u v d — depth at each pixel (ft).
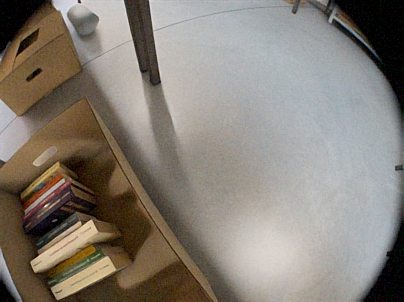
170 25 2.695
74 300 1.268
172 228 1.644
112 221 1.639
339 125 2.046
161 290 1.437
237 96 2.127
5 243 0.885
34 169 1.345
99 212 1.662
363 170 1.827
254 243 1.593
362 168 1.837
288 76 2.297
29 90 1.877
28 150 1.152
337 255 1.496
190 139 1.930
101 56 2.434
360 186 1.754
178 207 1.707
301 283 1.429
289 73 2.322
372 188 1.740
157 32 2.615
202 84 2.182
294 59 2.459
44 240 1.211
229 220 1.668
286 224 1.643
